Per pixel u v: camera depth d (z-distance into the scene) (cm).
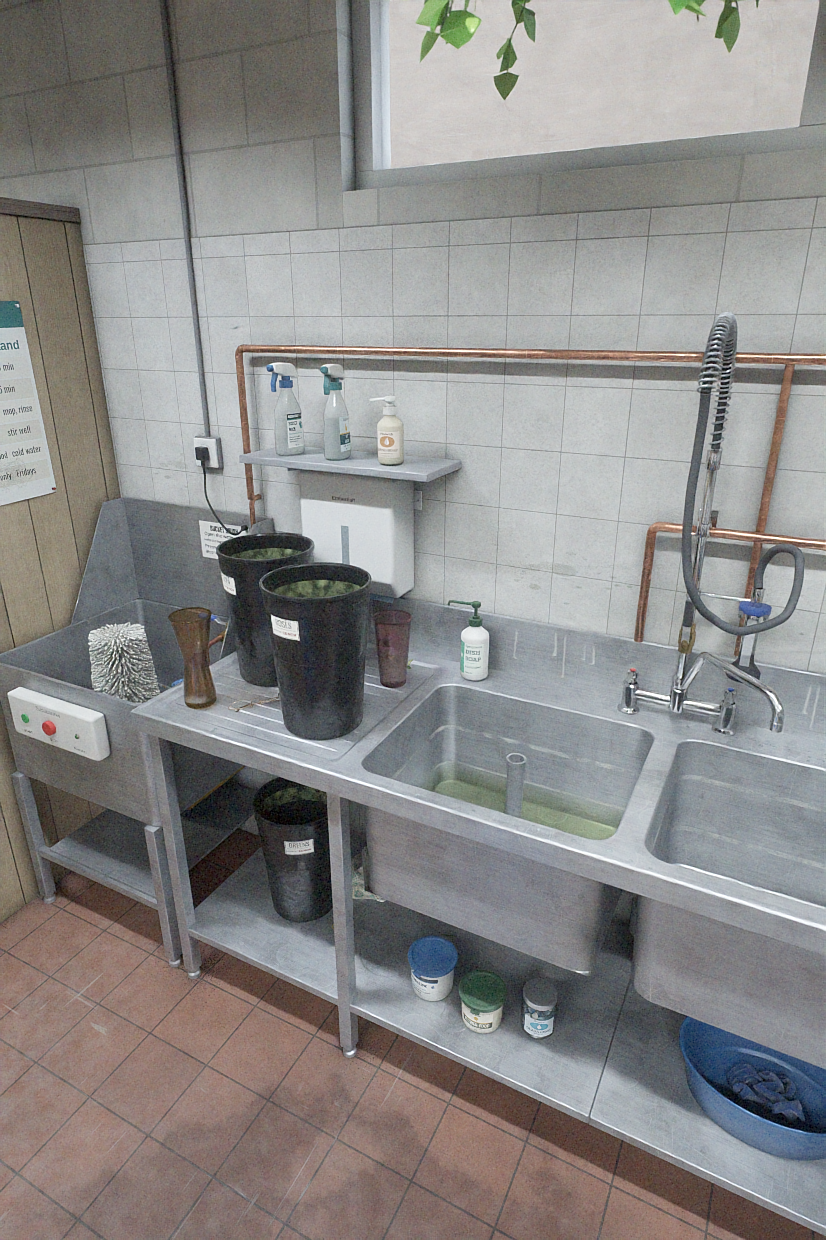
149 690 233.4
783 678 167.8
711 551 166.7
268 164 185.8
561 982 192.1
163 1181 166.2
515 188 160.9
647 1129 157.3
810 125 139.5
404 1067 191.2
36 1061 193.1
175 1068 191.2
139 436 236.8
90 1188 164.9
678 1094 164.3
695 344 154.3
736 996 134.6
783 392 147.6
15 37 208.4
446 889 159.6
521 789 171.5
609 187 152.5
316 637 158.5
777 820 166.2
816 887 166.7
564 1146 172.9
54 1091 185.6
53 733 200.9
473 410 181.7
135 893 218.2
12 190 227.8
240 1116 179.7
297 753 164.5
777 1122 155.9
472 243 168.5
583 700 186.7
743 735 170.9
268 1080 188.1
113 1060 193.3
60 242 215.4
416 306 179.6
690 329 153.8
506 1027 180.0
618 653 184.3
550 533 183.1
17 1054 195.0
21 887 242.4
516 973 194.8
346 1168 168.6
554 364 169.0
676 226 148.8
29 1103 182.8
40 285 212.2
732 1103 150.4
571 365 167.4
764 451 155.0
